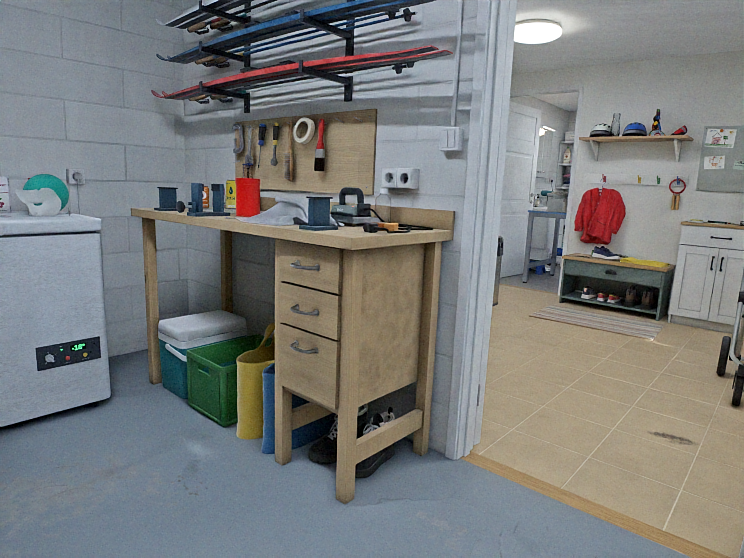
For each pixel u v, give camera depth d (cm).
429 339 184.2
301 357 165.0
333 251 149.3
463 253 177.6
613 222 456.1
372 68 185.3
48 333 199.3
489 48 163.8
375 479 176.1
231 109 262.4
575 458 195.0
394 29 187.7
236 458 185.5
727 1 295.1
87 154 258.2
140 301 292.2
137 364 274.2
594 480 180.0
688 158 422.3
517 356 315.7
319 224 159.2
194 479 170.9
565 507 163.7
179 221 203.7
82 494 158.9
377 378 171.1
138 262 287.8
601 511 162.0
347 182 210.8
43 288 195.6
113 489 162.6
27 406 197.2
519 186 596.2
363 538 145.8
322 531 148.0
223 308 275.2
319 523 151.5
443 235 175.1
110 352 283.1
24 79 231.7
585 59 447.2
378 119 197.7
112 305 280.1
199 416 217.2
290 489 168.1
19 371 193.2
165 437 197.9
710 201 415.2
